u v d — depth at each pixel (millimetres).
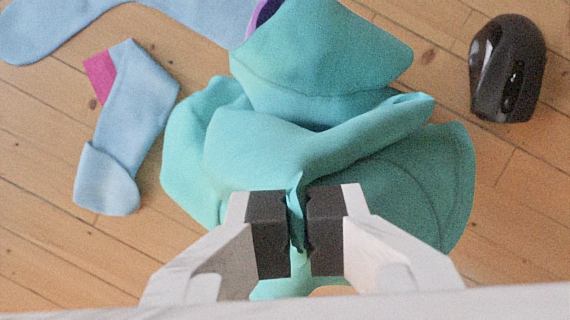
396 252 71
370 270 81
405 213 150
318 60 206
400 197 148
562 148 373
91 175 377
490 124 373
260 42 205
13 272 399
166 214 390
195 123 352
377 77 232
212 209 360
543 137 373
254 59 211
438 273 65
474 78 361
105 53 377
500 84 340
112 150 381
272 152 131
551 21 364
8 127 387
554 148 373
